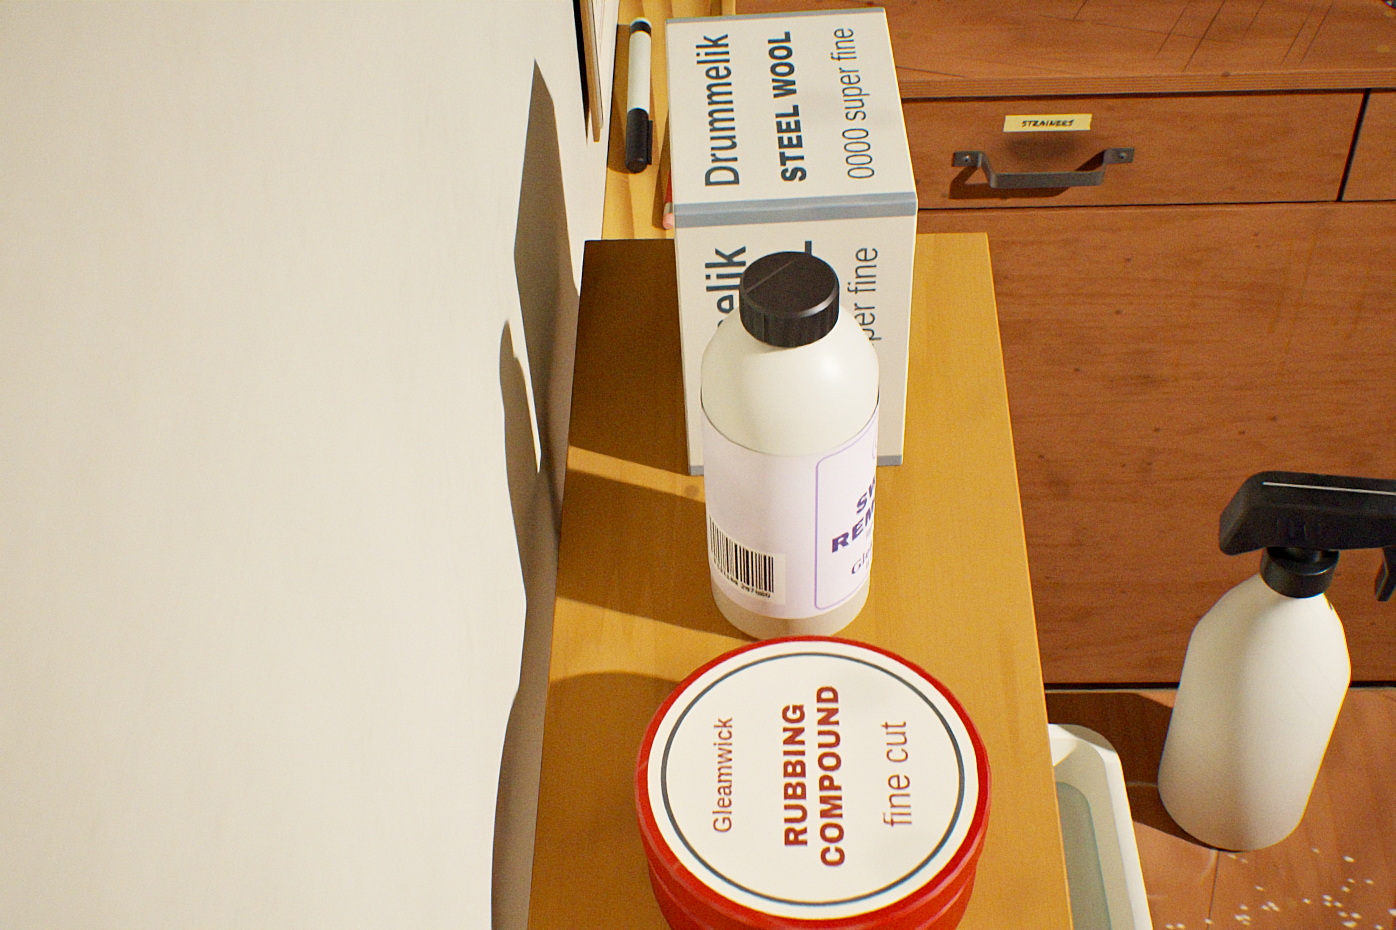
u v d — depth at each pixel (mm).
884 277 674
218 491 323
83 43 262
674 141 676
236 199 336
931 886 572
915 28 1602
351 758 421
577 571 718
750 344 608
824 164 664
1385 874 1067
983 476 740
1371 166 1629
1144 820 1097
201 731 311
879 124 677
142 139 286
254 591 344
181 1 306
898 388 714
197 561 310
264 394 353
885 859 578
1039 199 1664
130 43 281
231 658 329
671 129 680
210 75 321
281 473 364
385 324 464
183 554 303
